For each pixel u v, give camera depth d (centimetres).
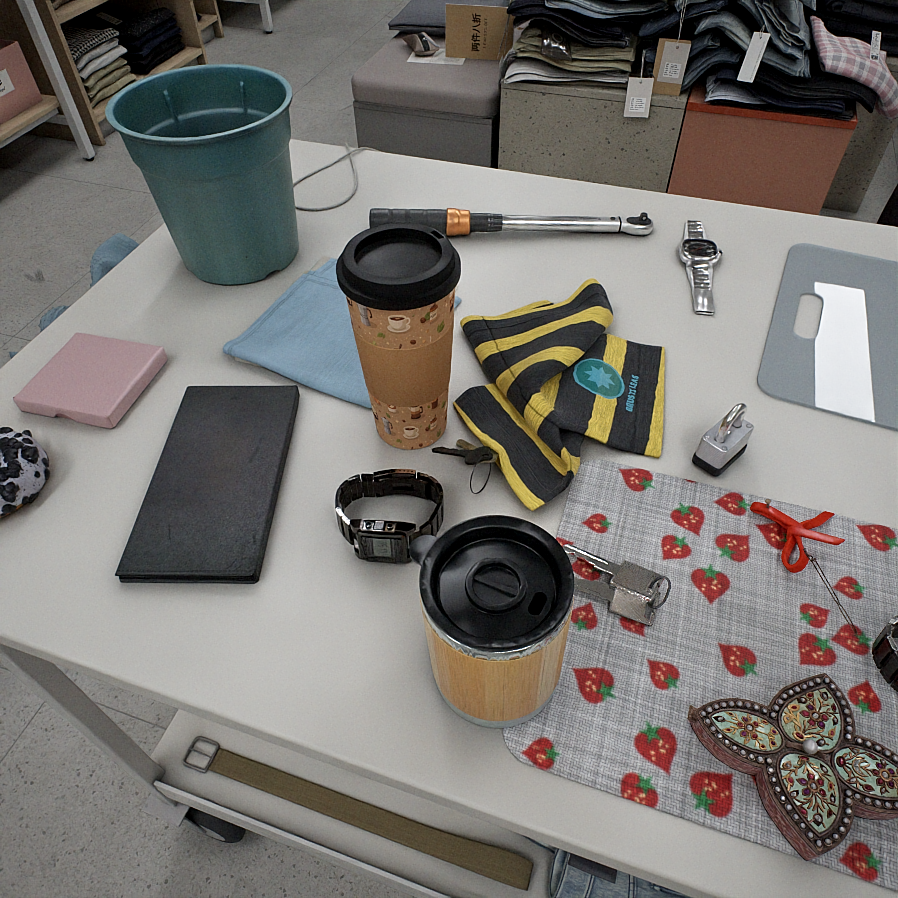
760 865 36.0
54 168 261.5
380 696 42.3
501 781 38.9
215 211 63.5
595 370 58.8
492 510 51.3
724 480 52.8
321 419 57.8
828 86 175.6
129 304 68.8
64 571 48.5
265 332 64.1
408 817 91.2
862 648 43.6
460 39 216.4
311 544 49.6
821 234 74.8
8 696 127.1
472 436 56.3
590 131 198.2
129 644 44.8
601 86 192.0
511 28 212.1
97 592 47.4
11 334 196.5
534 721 41.0
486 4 229.6
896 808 35.9
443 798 38.7
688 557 48.2
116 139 276.7
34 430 57.6
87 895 106.2
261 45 342.1
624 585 45.6
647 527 49.9
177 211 64.1
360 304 44.7
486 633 34.3
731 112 182.5
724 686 42.1
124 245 79.5
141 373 59.8
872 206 233.1
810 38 189.0
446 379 51.6
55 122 256.8
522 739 40.3
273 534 50.3
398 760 39.8
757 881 35.6
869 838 36.6
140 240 227.5
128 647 44.7
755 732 38.2
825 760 37.6
